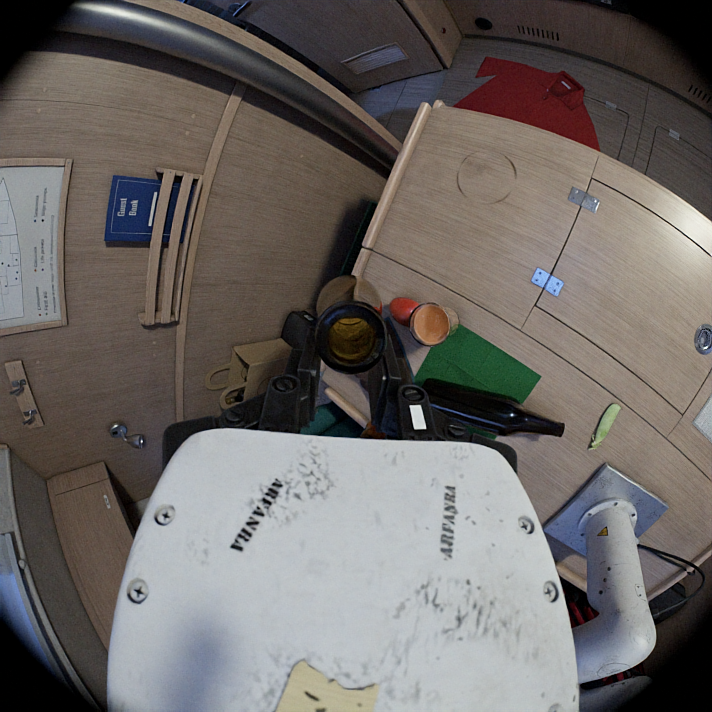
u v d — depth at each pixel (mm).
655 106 409
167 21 208
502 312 444
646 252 270
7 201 225
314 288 1247
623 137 572
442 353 524
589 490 354
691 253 214
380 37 755
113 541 545
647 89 395
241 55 372
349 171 983
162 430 959
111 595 398
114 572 465
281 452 64
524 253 403
